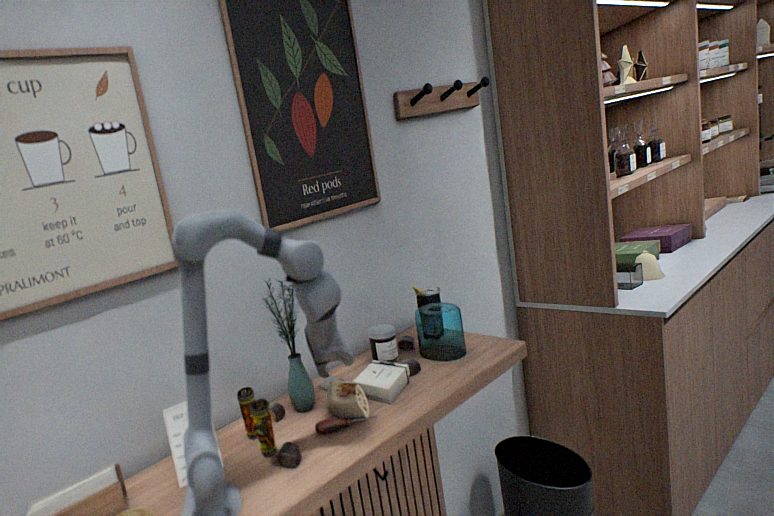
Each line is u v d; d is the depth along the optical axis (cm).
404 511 112.0
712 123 171.0
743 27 175.2
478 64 125.5
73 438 71.1
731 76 181.6
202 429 55.5
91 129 70.5
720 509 125.1
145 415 77.3
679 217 151.5
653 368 106.6
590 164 108.9
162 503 64.6
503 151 130.5
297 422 77.9
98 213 71.4
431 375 81.1
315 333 65.8
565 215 117.7
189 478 52.4
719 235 145.6
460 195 122.8
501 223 133.9
